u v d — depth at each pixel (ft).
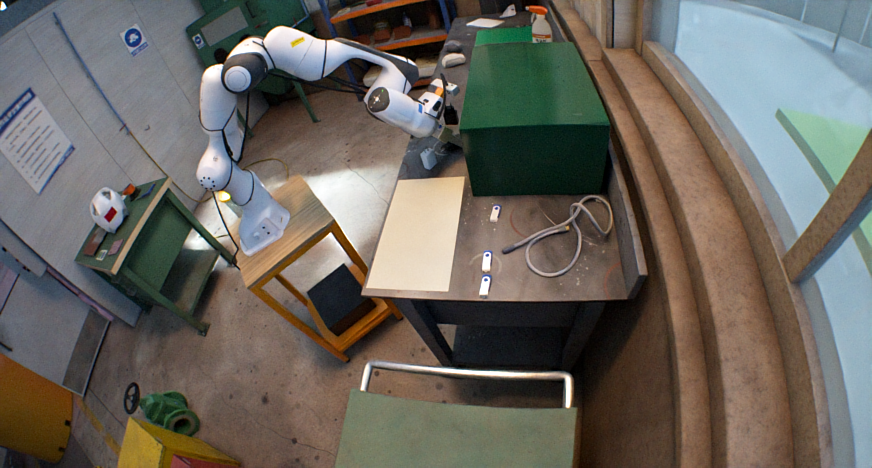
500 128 2.313
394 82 2.705
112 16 4.970
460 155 3.319
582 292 2.159
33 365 3.916
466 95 2.672
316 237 3.484
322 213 3.598
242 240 3.405
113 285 5.895
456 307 3.181
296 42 2.170
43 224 4.068
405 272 2.598
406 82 2.731
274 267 3.308
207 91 2.191
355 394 2.096
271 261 3.332
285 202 3.903
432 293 2.435
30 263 3.782
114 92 5.819
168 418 4.039
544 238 2.504
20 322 3.788
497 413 1.836
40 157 3.839
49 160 4.118
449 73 4.564
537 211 2.677
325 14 8.174
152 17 6.387
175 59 7.778
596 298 2.104
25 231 3.539
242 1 6.886
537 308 2.967
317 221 3.537
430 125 2.876
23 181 3.423
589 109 2.235
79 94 4.686
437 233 2.766
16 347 3.487
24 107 3.122
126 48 5.825
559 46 3.016
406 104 2.613
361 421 1.966
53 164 4.253
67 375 5.019
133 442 2.846
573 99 2.351
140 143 7.059
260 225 3.385
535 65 2.810
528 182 2.684
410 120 2.725
